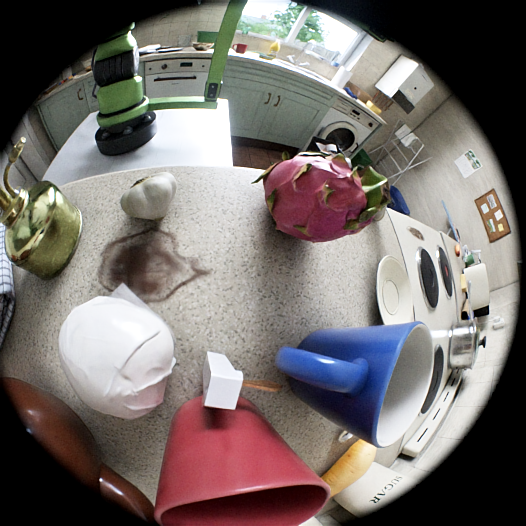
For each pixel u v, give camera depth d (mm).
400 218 282
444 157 942
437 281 276
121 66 98
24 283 78
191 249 141
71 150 242
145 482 59
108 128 223
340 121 1088
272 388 90
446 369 244
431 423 142
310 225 103
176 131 336
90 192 125
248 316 139
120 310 77
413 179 1587
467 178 708
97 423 73
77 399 74
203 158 328
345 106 904
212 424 70
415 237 287
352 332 100
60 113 373
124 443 75
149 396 67
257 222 164
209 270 140
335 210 85
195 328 125
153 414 95
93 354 54
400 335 61
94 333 59
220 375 70
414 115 967
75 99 366
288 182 106
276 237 165
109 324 66
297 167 102
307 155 111
